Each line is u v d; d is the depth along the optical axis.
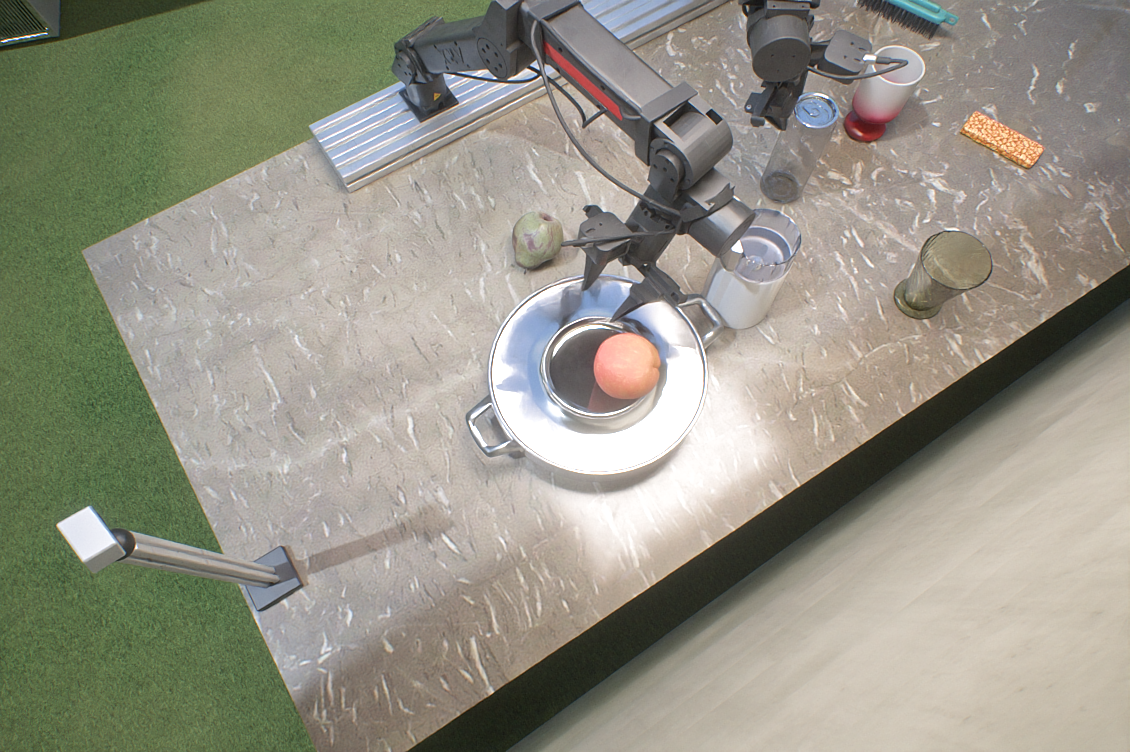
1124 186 1.083
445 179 1.107
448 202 1.092
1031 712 0.234
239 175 1.116
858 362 0.987
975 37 1.193
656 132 0.691
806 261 1.045
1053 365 1.430
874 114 1.055
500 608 0.879
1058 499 0.434
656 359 0.859
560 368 0.921
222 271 1.055
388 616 0.877
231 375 0.995
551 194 1.094
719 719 0.488
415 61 0.981
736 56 1.186
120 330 1.023
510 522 0.916
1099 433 0.545
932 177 1.094
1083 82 1.155
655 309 0.956
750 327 1.009
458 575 0.893
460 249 1.062
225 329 1.021
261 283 1.047
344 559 0.903
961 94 1.150
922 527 0.659
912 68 1.030
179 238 1.077
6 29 2.187
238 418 0.972
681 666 0.905
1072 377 1.033
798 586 0.853
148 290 1.045
